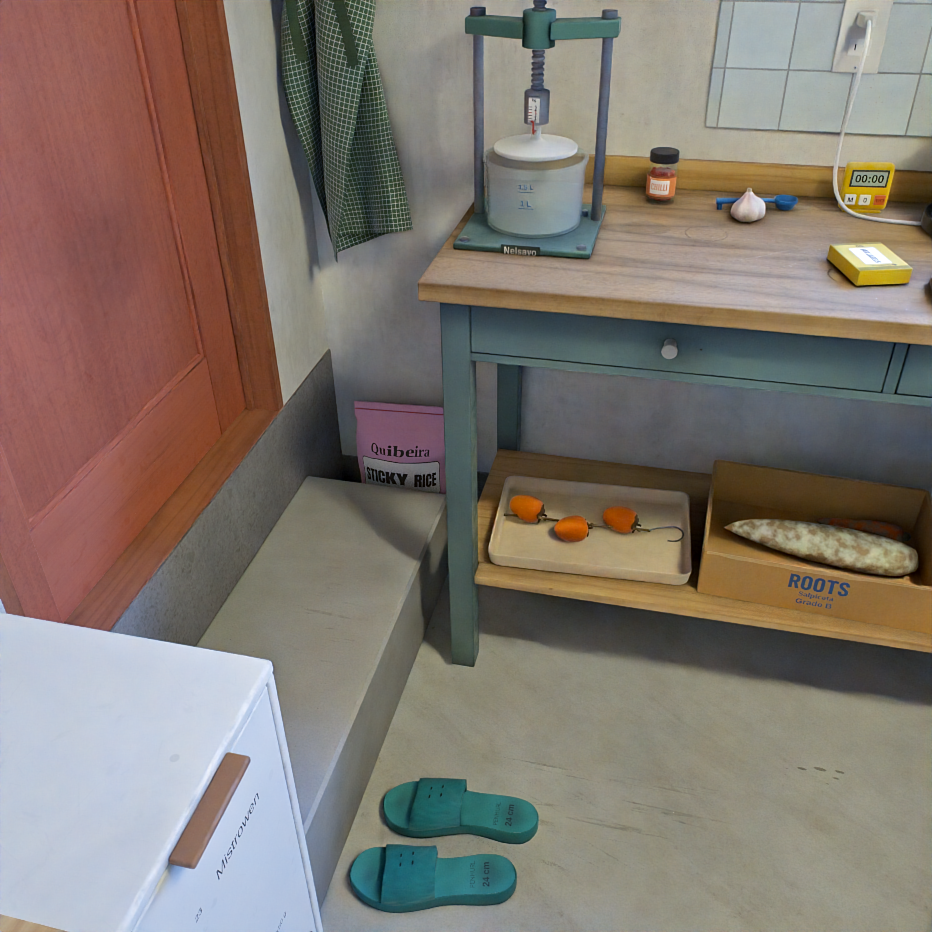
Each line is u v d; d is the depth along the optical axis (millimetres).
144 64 1327
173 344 1509
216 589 1596
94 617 1308
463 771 1557
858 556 1581
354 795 1461
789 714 1646
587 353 1323
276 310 1710
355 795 1467
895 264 1253
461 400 1416
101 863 662
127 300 1367
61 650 838
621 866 1409
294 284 1776
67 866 661
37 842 677
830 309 1196
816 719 1635
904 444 1800
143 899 644
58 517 1253
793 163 1560
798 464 1880
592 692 1696
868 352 1223
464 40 1576
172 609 1453
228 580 1639
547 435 1987
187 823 697
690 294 1242
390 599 1623
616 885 1383
